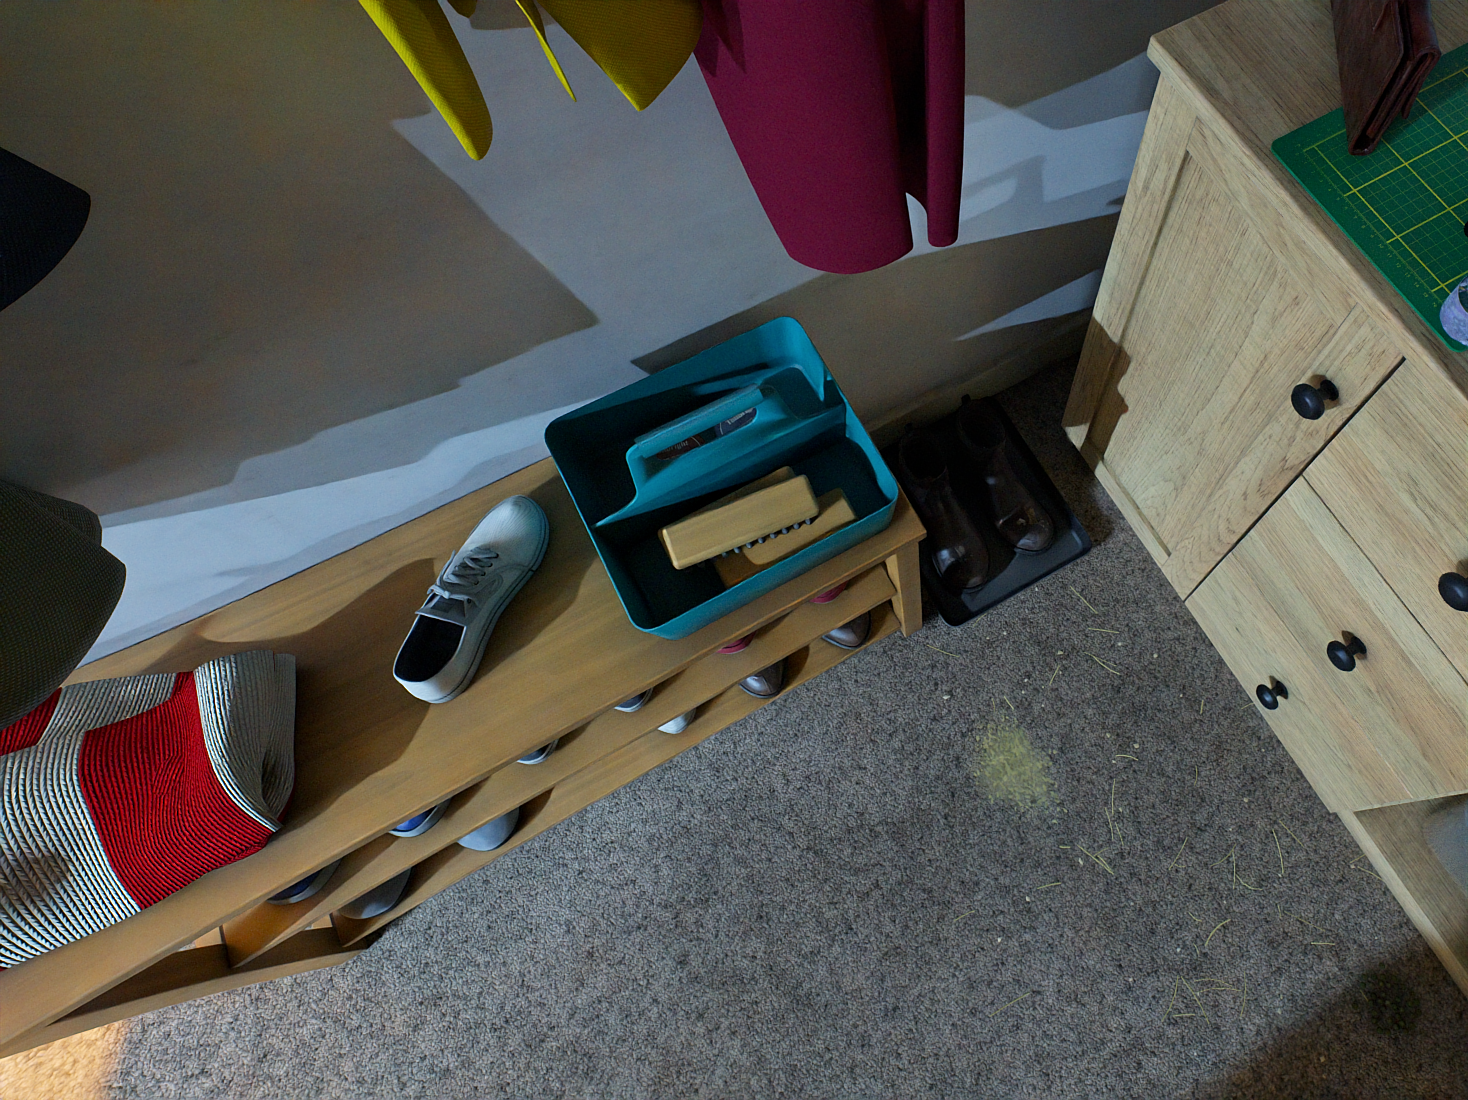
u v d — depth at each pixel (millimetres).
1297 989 1334
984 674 1480
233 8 608
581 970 1321
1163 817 1411
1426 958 1353
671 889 1359
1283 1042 1311
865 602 1269
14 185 579
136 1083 1289
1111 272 1153
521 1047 1289
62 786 915
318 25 634
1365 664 1067
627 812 1396
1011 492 1529
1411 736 1055
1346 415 881
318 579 1047
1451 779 1026
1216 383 1075
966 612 1514
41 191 589
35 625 739
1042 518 1534
